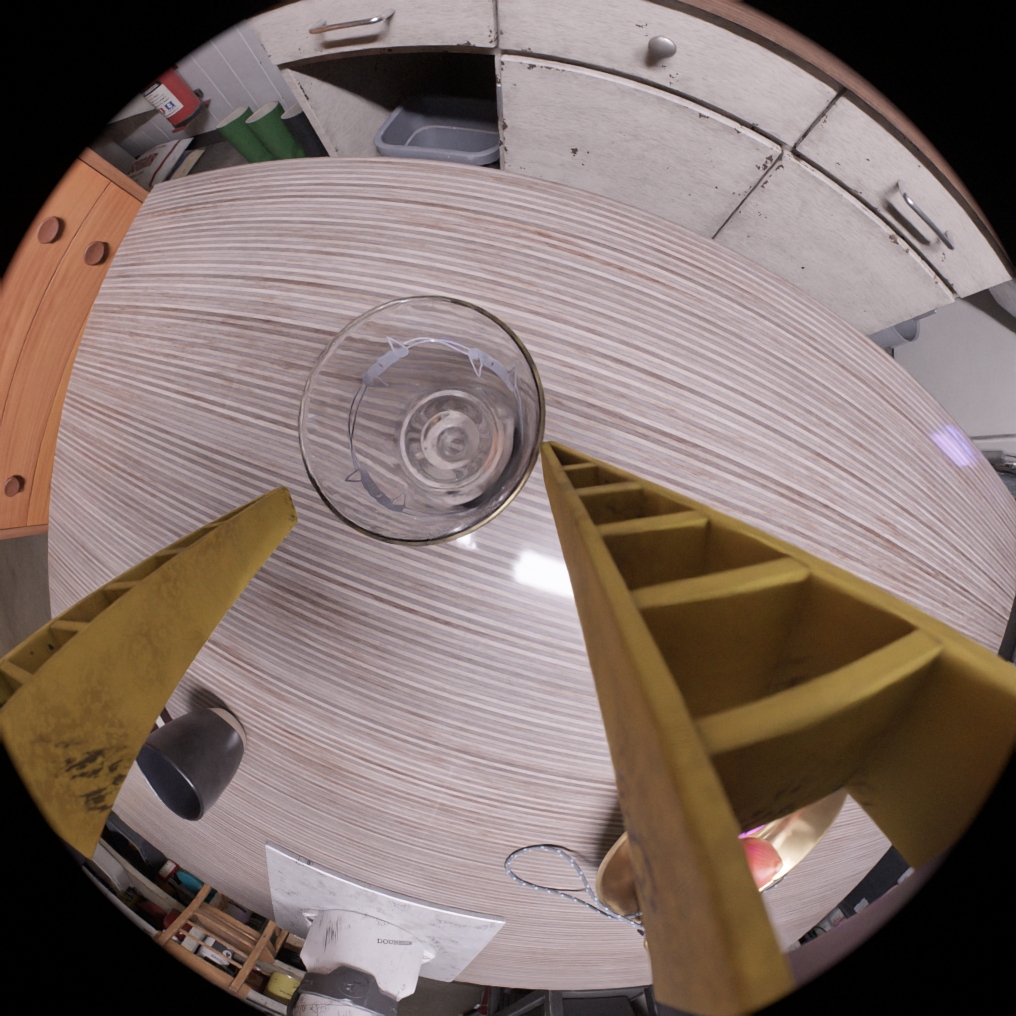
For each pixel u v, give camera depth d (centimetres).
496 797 28.3
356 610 27.3
